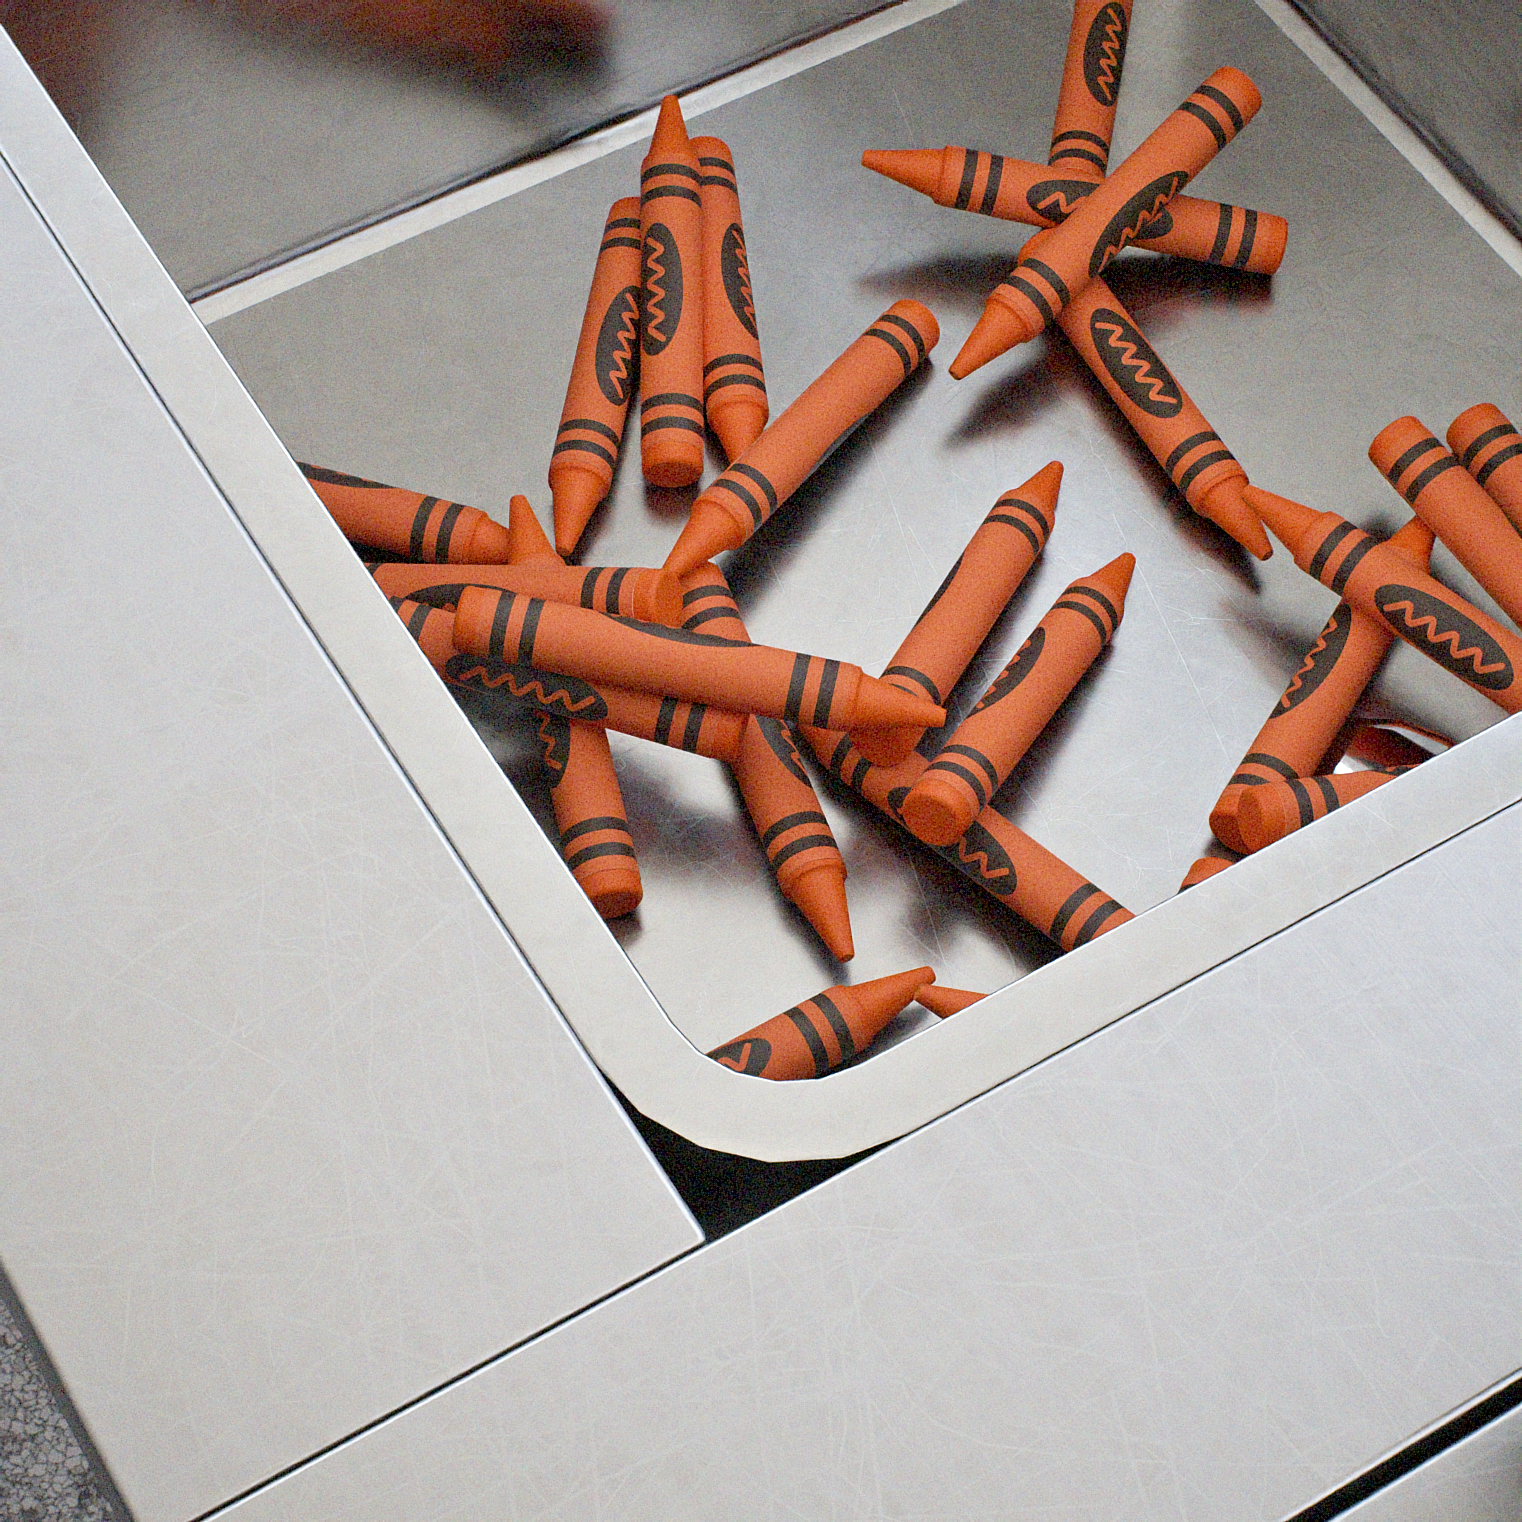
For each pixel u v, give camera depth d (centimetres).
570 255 78.5
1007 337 74.8
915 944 68.1
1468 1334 41.9
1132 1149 43.3
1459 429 74.5
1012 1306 42.0
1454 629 69.4
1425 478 72.2
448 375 76.4
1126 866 69.3
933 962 67.9
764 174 80.0
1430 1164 43.2
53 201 52.2
